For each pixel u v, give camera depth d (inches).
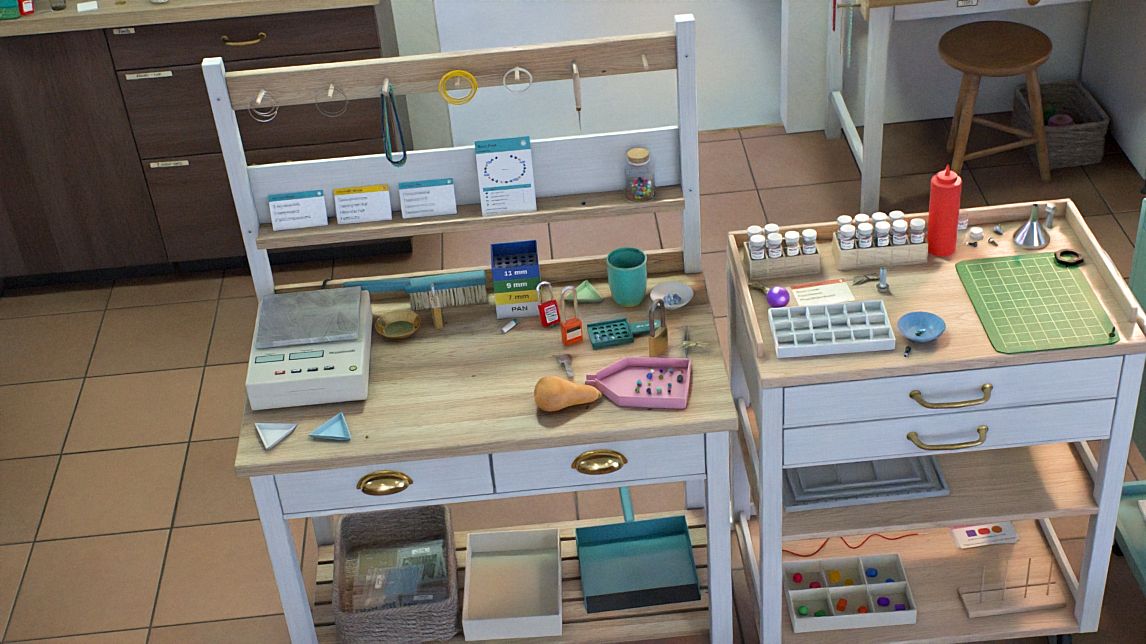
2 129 174.14
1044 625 127.66
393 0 191.87
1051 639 131.60
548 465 114.25
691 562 133.79
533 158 119.67
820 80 201.78
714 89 217.20
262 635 140.65
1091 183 190.65
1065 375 111.87
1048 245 120.93
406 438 111.97
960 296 116.48
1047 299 115.19
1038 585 130.62
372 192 120.29
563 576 133.79
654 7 239.76
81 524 154.45
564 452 113.61
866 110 178.03
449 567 129.63
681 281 125.24
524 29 237.00
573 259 125.40
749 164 200.46
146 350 177.21
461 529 149.72
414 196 120.43
